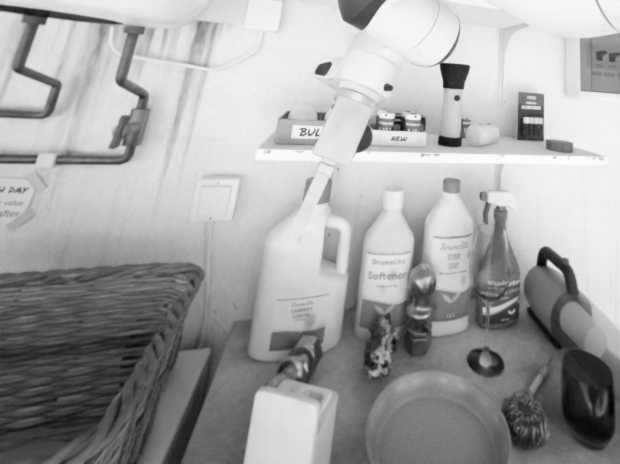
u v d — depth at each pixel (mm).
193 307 708
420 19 445
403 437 509
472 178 925
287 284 653
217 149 773
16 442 469
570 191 999
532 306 781
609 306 966
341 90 492
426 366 645
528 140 935
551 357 691
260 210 774
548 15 324
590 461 501
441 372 600
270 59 840
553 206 976
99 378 520
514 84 1014
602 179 1037
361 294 714
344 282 700
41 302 520
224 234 747
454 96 776
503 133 975
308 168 818
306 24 880
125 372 528
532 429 513
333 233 806
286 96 834
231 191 732
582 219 993
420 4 447
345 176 837
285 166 805
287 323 641
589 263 973
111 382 520
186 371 606
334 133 434
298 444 406
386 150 660
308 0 848
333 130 435
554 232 962
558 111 1039
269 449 410
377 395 578
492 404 549
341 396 572
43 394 500
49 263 660
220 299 723
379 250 726
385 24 429
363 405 559
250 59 827
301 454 404
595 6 296
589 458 505
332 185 812
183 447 562
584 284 957
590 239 988
